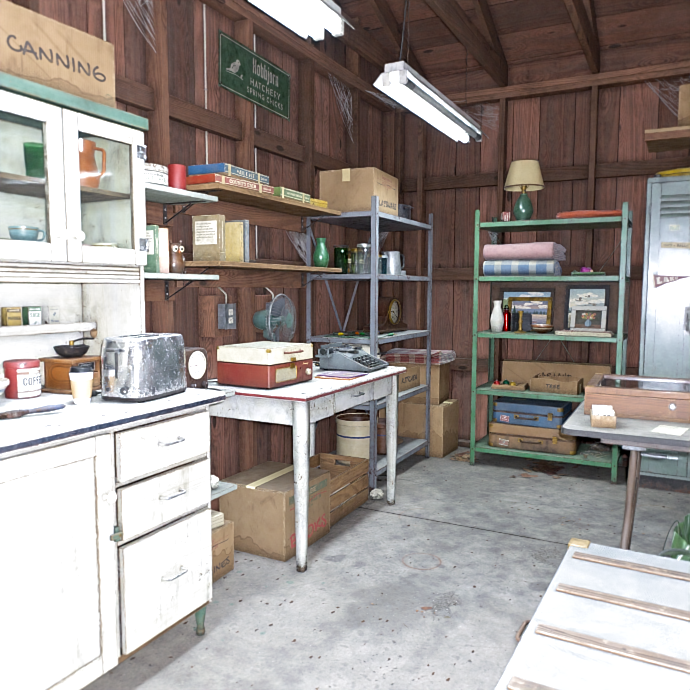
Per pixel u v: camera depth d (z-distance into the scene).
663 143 3.788
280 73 3.412
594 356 4.376
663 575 1.485
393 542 2.963
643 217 4.169
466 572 2.652
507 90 4.415
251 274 3.234
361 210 3.600
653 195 3.639
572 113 4.318
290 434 3.838
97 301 2.291
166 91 2.673
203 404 1.996
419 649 2.083
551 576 2.618
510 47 4.293
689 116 3.465
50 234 1.847
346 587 2.514
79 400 1.832
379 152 4.787
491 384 4.437
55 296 2.225
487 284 4.678
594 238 4.316
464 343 4.795
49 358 2.034
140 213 2.150
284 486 2.805
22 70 1.781
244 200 2.986
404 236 4.947
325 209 3.411
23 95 1.769
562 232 4.409
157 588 1.908
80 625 1.669
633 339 4.255
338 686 1.887
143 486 1.838
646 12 3.822
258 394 2.620
